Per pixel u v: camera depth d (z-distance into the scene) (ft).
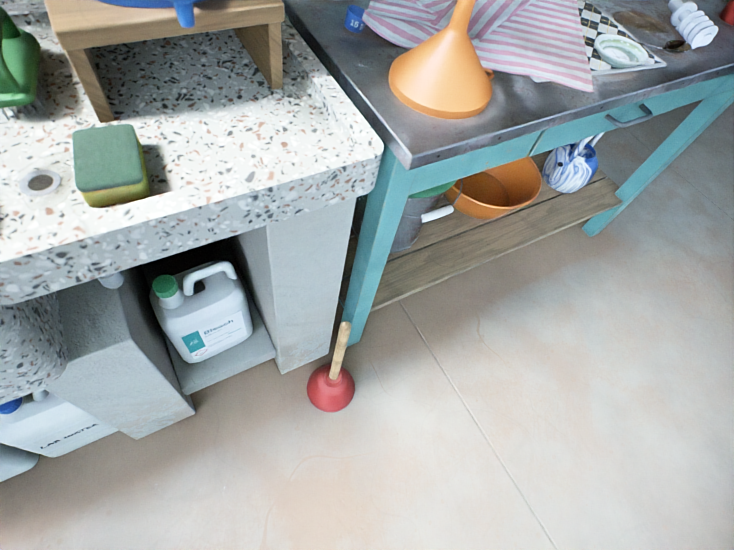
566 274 4.858
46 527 2.988
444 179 2.361
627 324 4.583
